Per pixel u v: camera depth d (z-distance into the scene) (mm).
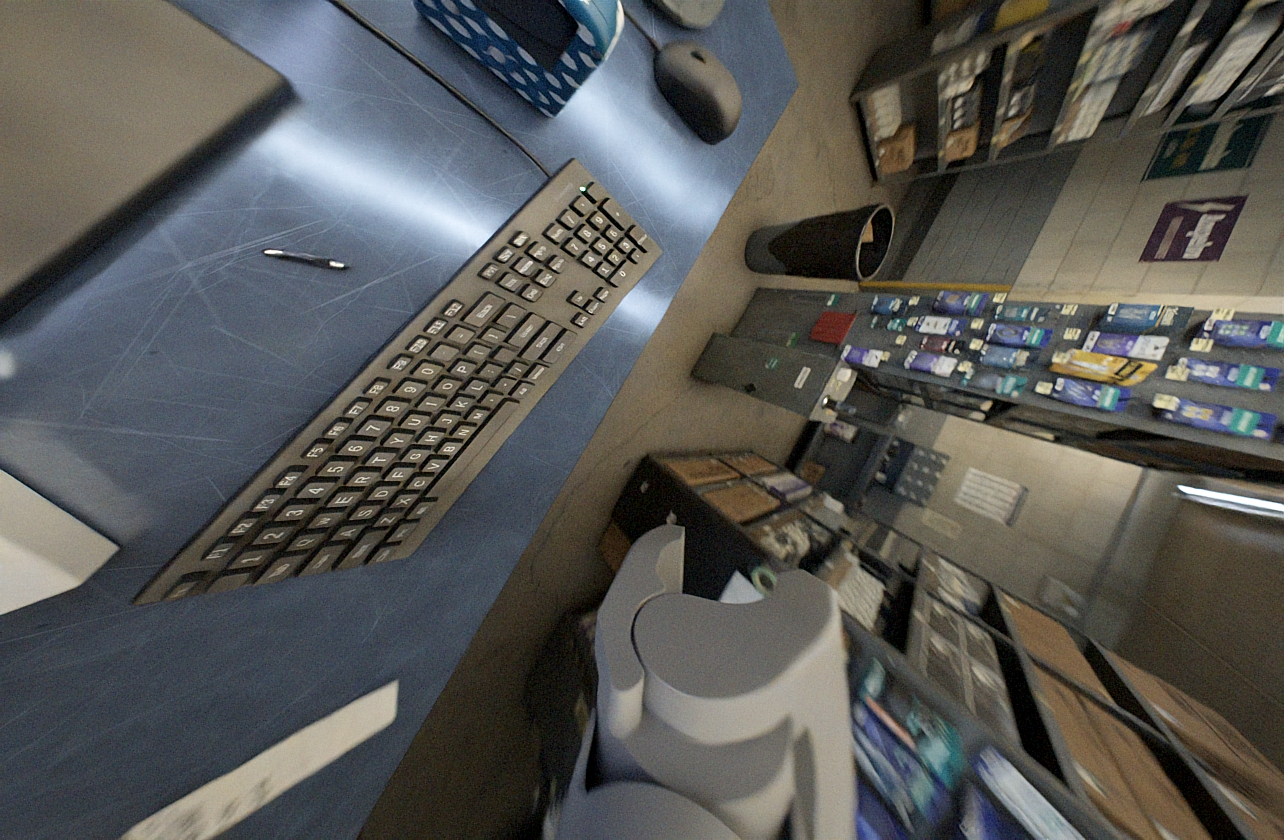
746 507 1777
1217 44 1558
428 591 264
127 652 162
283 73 136
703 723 82
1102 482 2660
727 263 1940
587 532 1911
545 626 1945
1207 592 1893
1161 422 932
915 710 847
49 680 149
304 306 163
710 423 2462
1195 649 1803
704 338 2041
